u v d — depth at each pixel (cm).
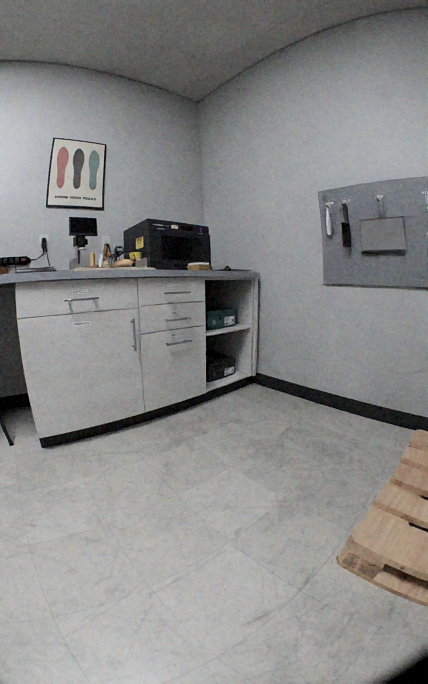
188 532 67.9
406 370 106.5
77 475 95.9
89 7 76.7
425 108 63.6
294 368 173.6
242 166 190.9
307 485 84.2
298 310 167.8
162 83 185.9
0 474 85.3
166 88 194.4
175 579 48.3
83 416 119.9
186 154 220.7
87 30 101.1
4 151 130.3
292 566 47.7
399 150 89.5
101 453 114.9
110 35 112.4
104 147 173.4
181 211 223.8
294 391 173.7
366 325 127.6
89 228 146.9
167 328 145.3
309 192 147.3
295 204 158.1
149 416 151.2
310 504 73.2
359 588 30.5
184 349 153.5
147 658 20.1
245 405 166.9
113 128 176.0
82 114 158.3
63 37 102.0
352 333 135.7
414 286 99.2
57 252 166.5
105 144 173.4
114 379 128.9
